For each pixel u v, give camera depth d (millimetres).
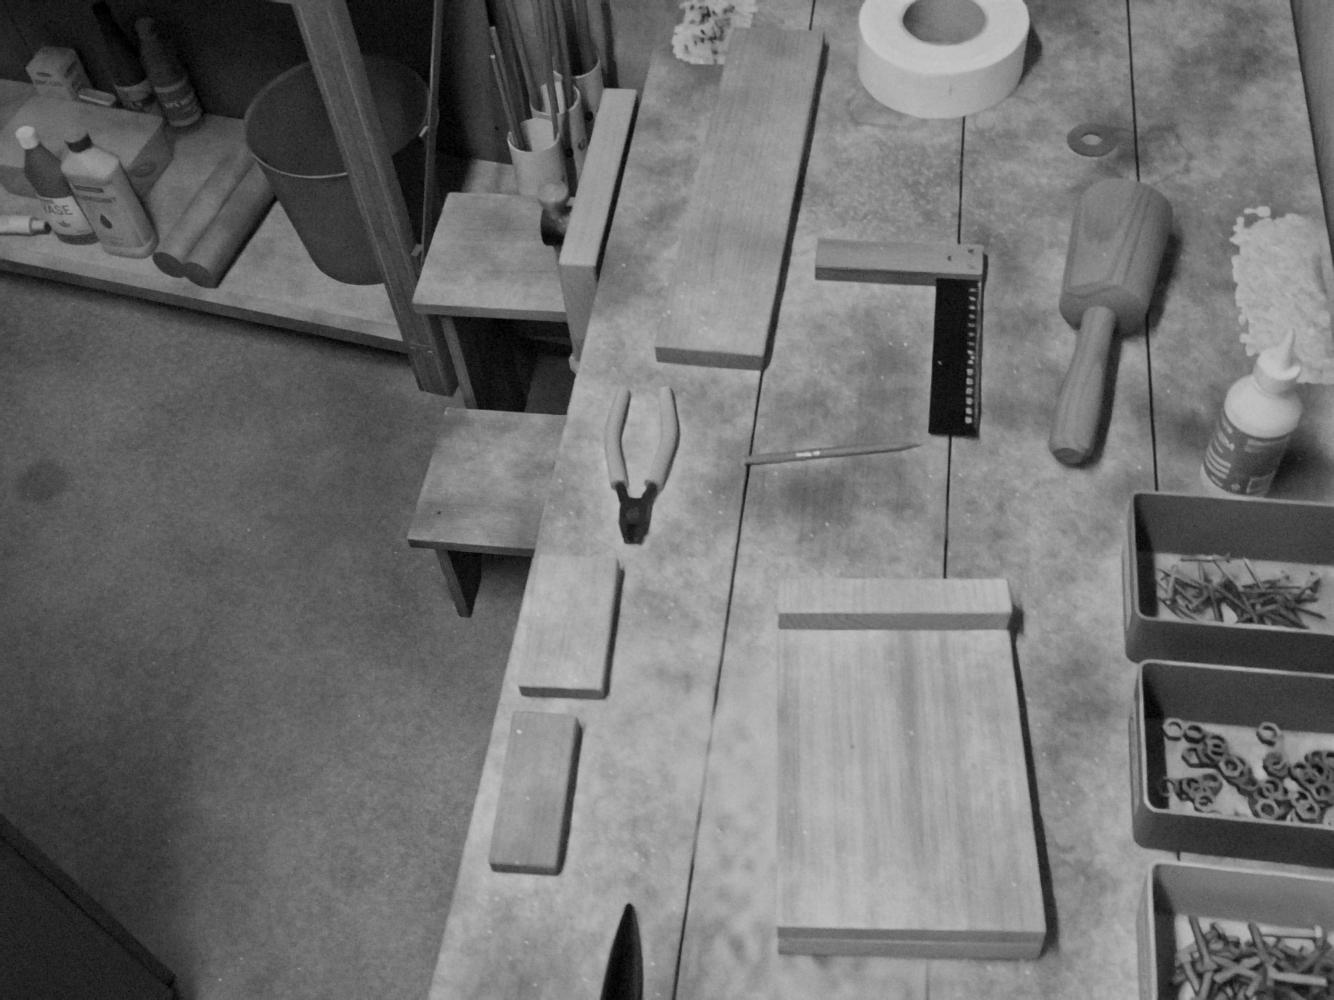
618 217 1318
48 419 2413
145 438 2372
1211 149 1309
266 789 1984
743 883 943
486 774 1004
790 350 1209
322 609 2149
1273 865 924
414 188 2250
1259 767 960
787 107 1355
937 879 894
